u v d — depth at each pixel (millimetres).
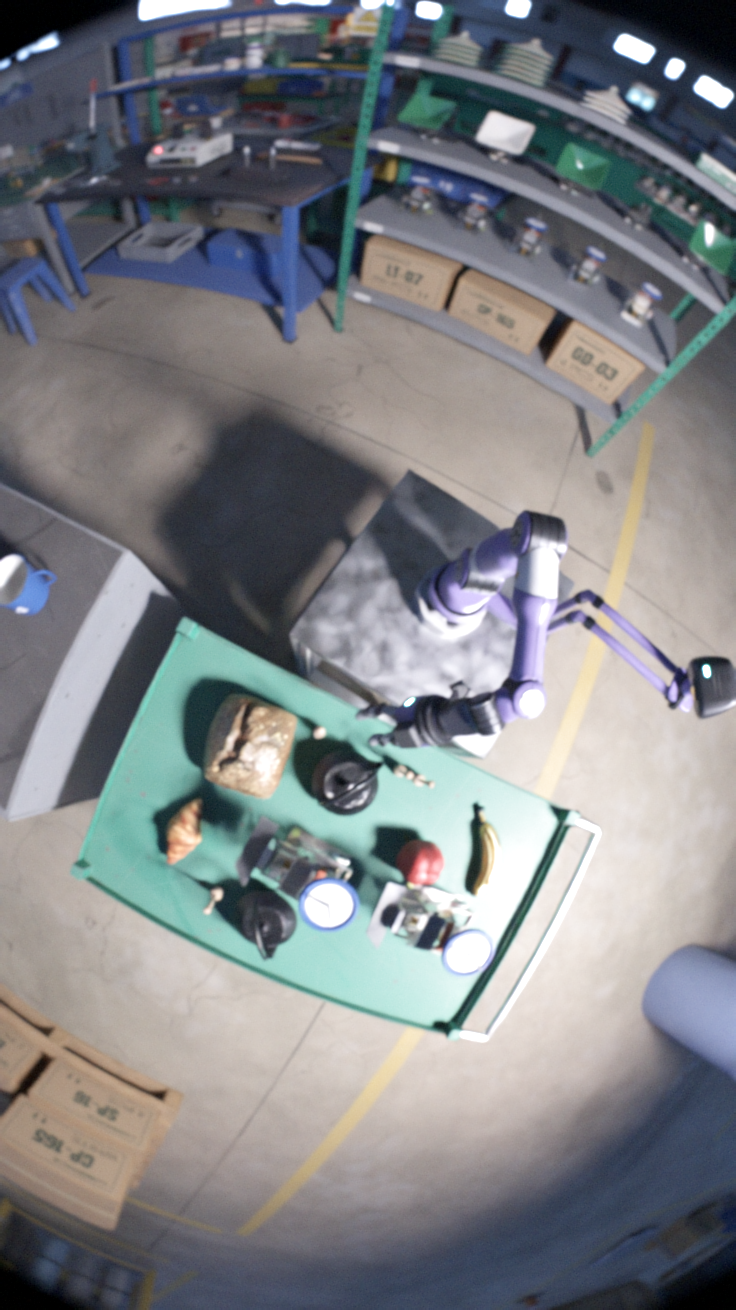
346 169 1082
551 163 2091
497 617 1001
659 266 889
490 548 642
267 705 792
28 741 657
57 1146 666
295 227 1183
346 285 1574
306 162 1074
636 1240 1098
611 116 467
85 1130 832
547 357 1663
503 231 1295
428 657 969
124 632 853
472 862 846
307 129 1211
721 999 1174
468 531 1023
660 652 701
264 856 681
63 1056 1127
